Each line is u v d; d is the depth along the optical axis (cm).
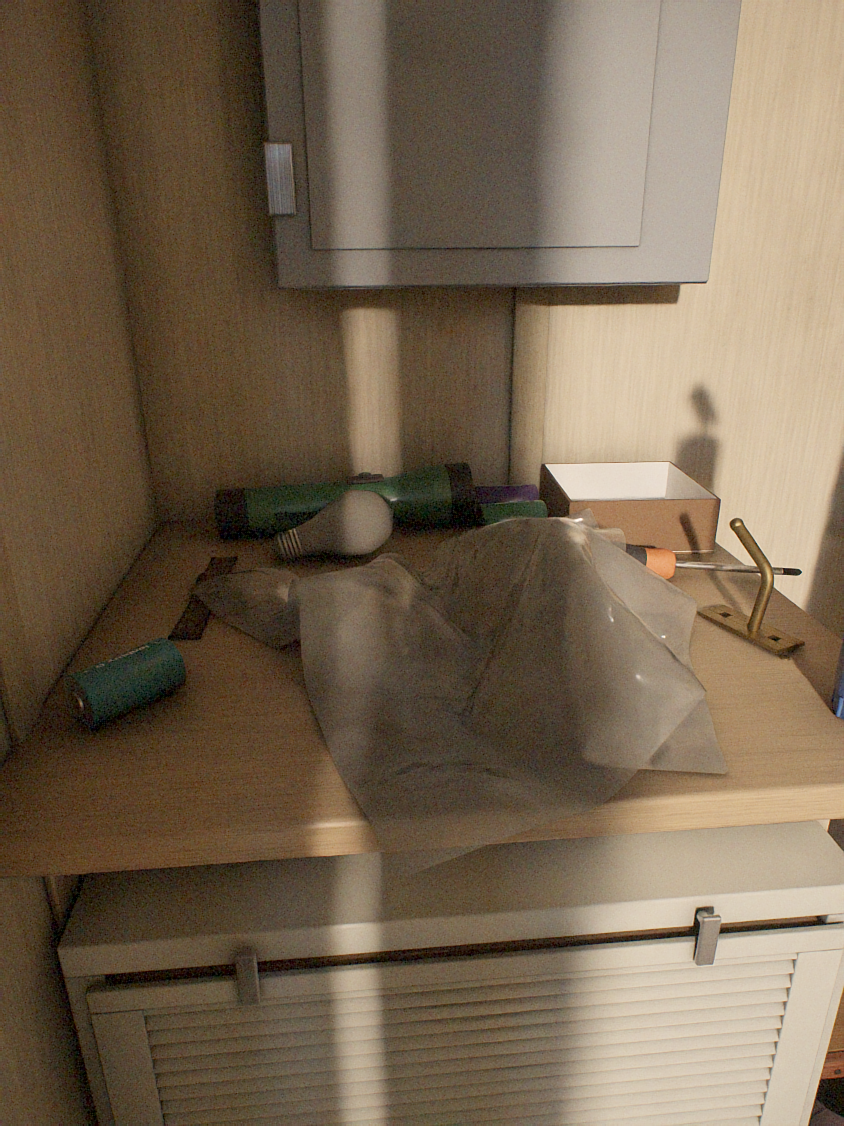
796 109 71.0
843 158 72.9
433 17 57.4
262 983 47.6
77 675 43.9
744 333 78.0
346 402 76.9
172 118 66.8
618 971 50.1
